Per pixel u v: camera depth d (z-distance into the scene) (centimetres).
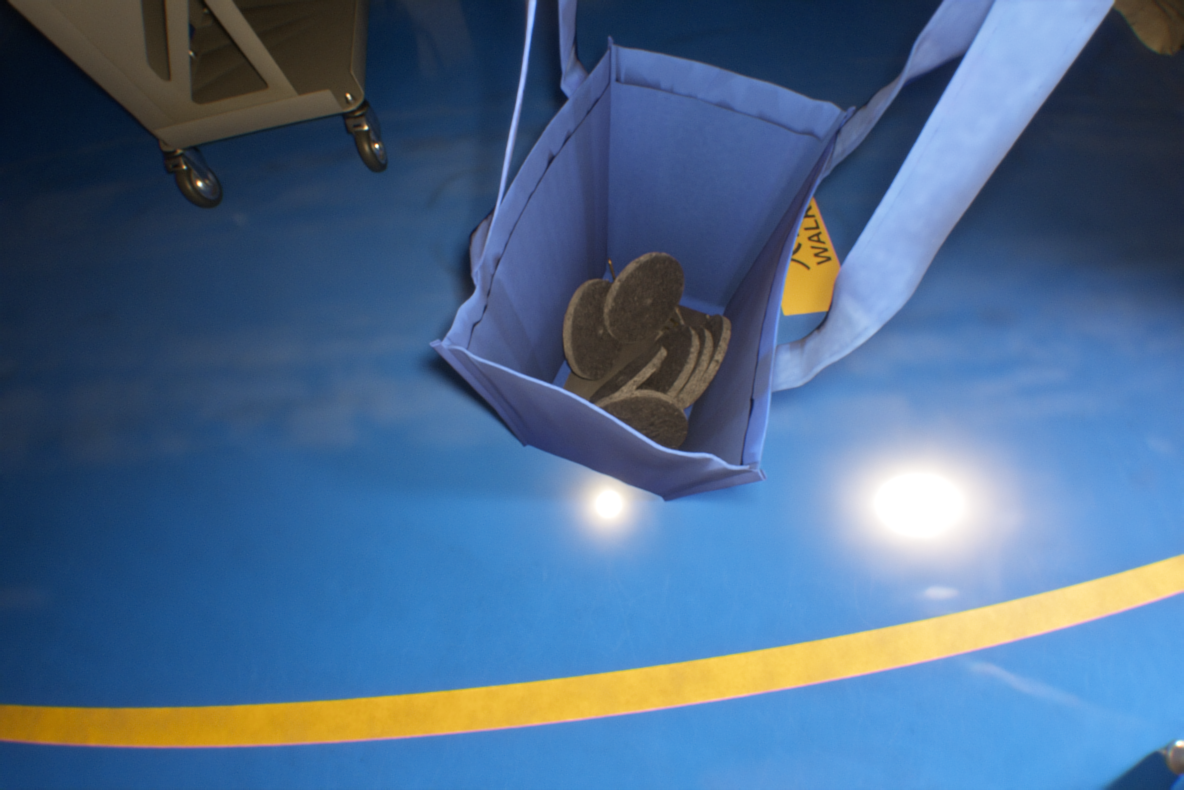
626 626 54.6
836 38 93.6
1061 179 79.0
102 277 75.2
